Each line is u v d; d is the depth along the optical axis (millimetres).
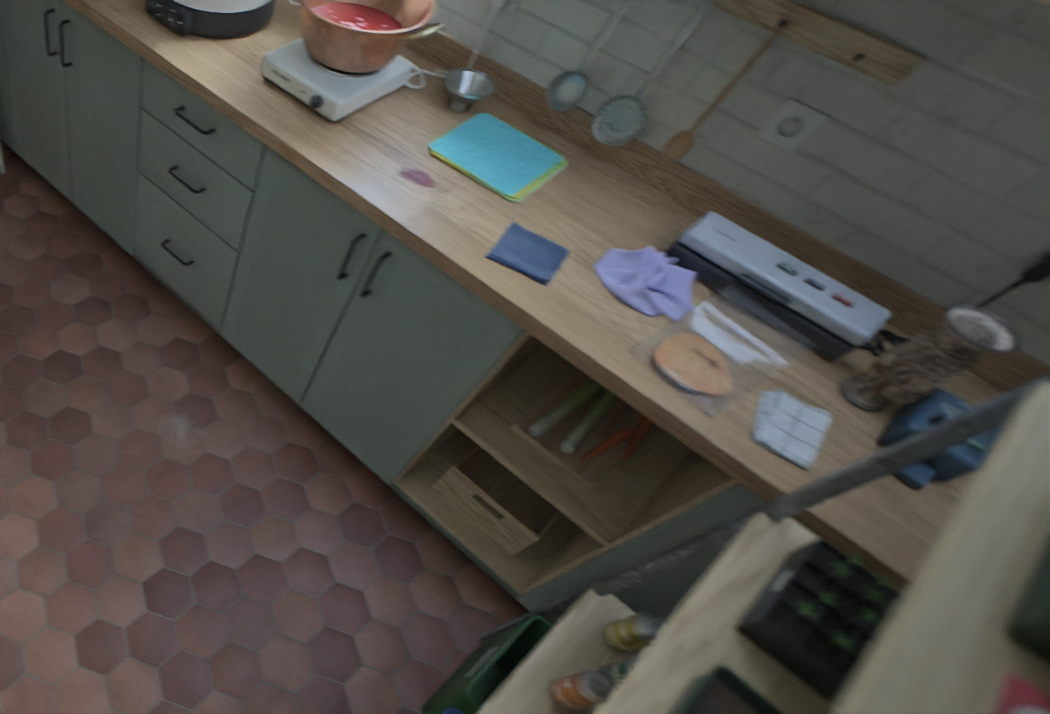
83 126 2231
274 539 2019
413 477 2014
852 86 1206
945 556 629
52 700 1757
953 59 1101
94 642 1839
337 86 1566
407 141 1578
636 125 1473
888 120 1195
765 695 923
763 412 1202
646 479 1612
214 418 2233
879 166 1236
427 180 1506
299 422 2240
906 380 1149
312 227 1667
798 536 1051
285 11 1858
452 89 1588
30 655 1814
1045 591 586
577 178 1534
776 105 1298
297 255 1766
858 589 960
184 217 2071
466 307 1442
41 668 1797
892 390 1171
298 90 1606
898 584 1070
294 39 1786
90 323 2421
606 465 1606
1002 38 1052
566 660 1368
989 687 567
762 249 1314
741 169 1394
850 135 1242
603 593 1430
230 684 1797
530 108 1633
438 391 1643
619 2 1397
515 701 1322
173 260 2260
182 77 1702
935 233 1228
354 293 1681
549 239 1424
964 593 611
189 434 2197
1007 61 1060
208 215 1971
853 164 1261
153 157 2023
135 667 1809
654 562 1285
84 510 2041
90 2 1838
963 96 1114
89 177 2388
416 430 1785
